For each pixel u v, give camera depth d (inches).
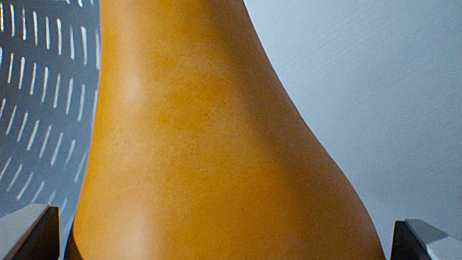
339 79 9.00
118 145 4.42
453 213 8.33
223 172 4.02
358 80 8.88
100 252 4.03
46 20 11.35
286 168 4.14
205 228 3.80
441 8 8.38
